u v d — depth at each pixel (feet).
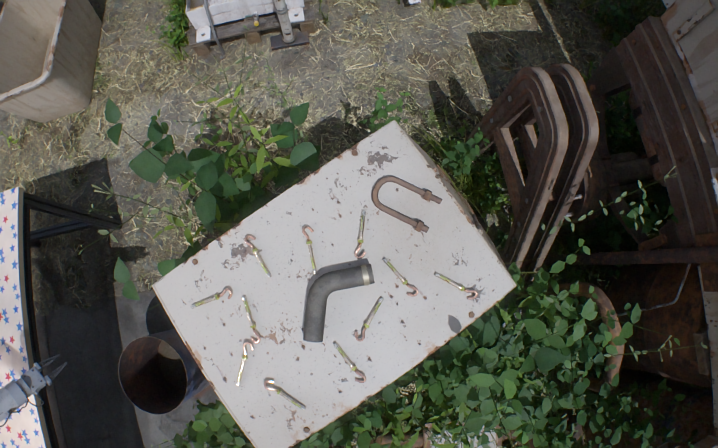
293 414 2.612
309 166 3.848
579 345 3.322
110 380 5.532
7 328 3.260
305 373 2.685
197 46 6.508
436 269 2.858
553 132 3.689
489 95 6.733
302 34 6.841
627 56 3.620
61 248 6.013
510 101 4.510
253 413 2.606
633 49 3.516
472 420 2.207
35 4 5.942
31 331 3.446
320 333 2.625
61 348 5.604
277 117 6.573
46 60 6.746
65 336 5.656
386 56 6.863
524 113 4.973
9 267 3.412
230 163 4.809
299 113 3.161
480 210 6.276
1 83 5.450
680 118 3.055
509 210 6.283
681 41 2.920
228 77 6.742
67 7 5.539
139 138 6.477
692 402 3.694
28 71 6.209
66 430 5.267
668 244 3.536
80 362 5.570
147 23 7.046
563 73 3.832
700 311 3.124
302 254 2.870
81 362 5.571
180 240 6.098
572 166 4.030
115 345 5.669
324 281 2.680
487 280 2.842
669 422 3.727
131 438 5.322
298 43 6.807
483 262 2.871
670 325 3.553
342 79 6.744
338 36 6.948
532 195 4.437
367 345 2.734
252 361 2.692
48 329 5.666
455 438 3.561
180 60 6.830
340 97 6.666
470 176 6.193
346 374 2.686
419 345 2.735
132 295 3.013
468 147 4.891
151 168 3.039
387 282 2.833
